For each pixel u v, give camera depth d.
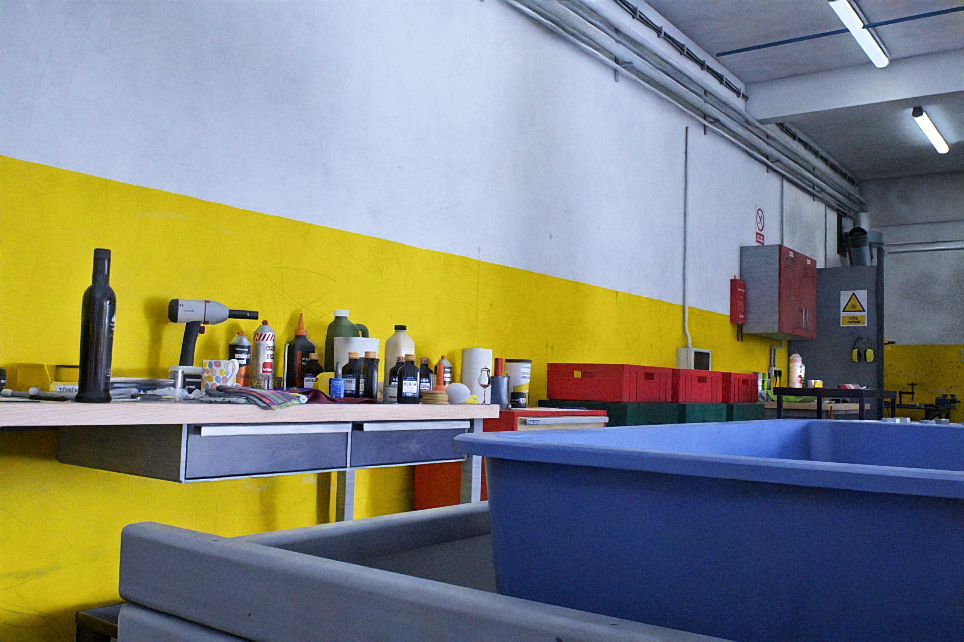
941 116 7.009
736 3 5.111
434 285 3.536
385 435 2.398
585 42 4.561
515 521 0.218
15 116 2.202
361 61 3.221
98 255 1.726
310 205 3.009
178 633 0.232
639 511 0.198
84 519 2.333
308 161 3.004
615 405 3.689
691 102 5.442
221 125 2.716
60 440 2.181
